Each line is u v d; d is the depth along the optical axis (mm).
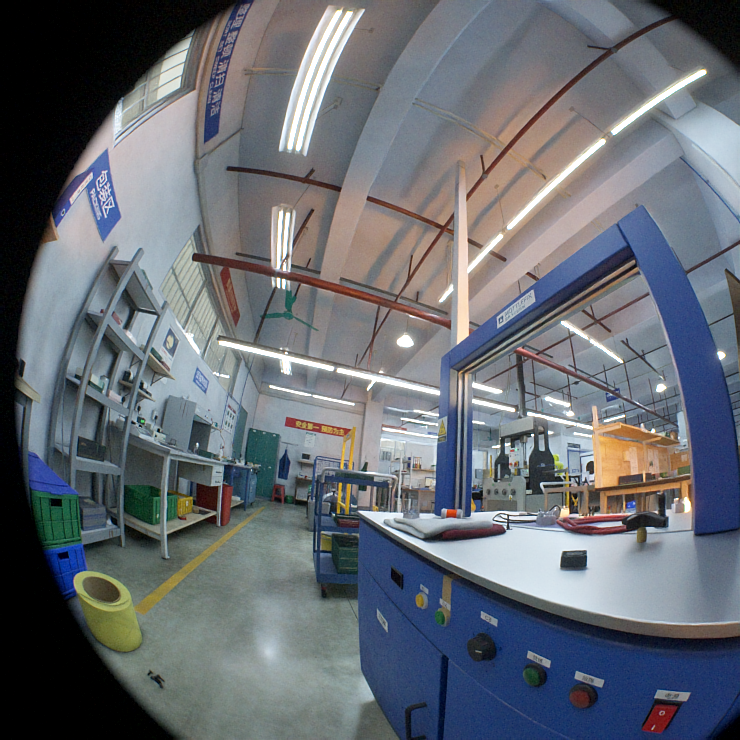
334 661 707
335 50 572
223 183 1602
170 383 1853
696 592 97
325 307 3877
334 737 266
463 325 1390
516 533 520
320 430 7435
